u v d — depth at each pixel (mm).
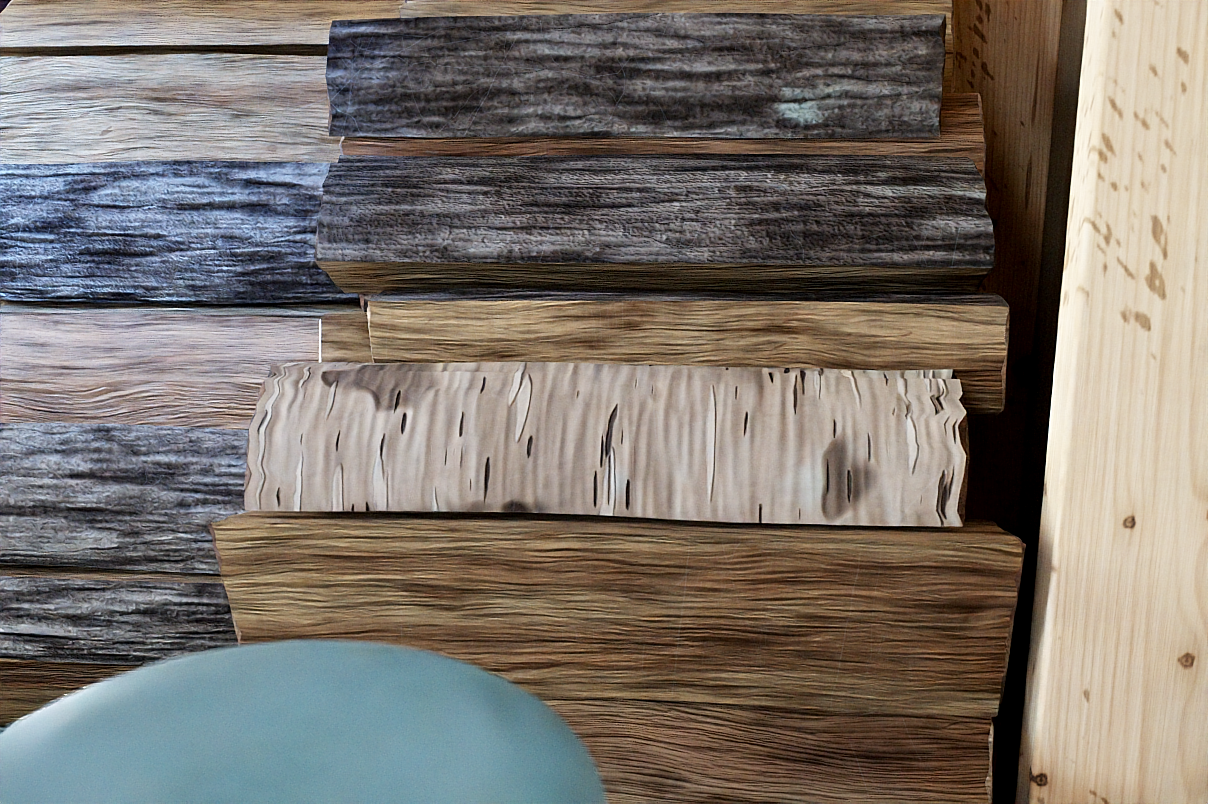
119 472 985
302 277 1145
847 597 681
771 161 849
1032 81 1203
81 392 1045
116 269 1159
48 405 1050
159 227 1145
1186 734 693
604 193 820
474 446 708
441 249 803
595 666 720
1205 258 610
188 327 1073
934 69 841
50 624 1022
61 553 1018
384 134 882
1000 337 765
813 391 713
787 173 823
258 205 1134
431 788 257
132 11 1249
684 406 712
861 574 672
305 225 1133
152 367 1047
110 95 1178
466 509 706
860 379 718
